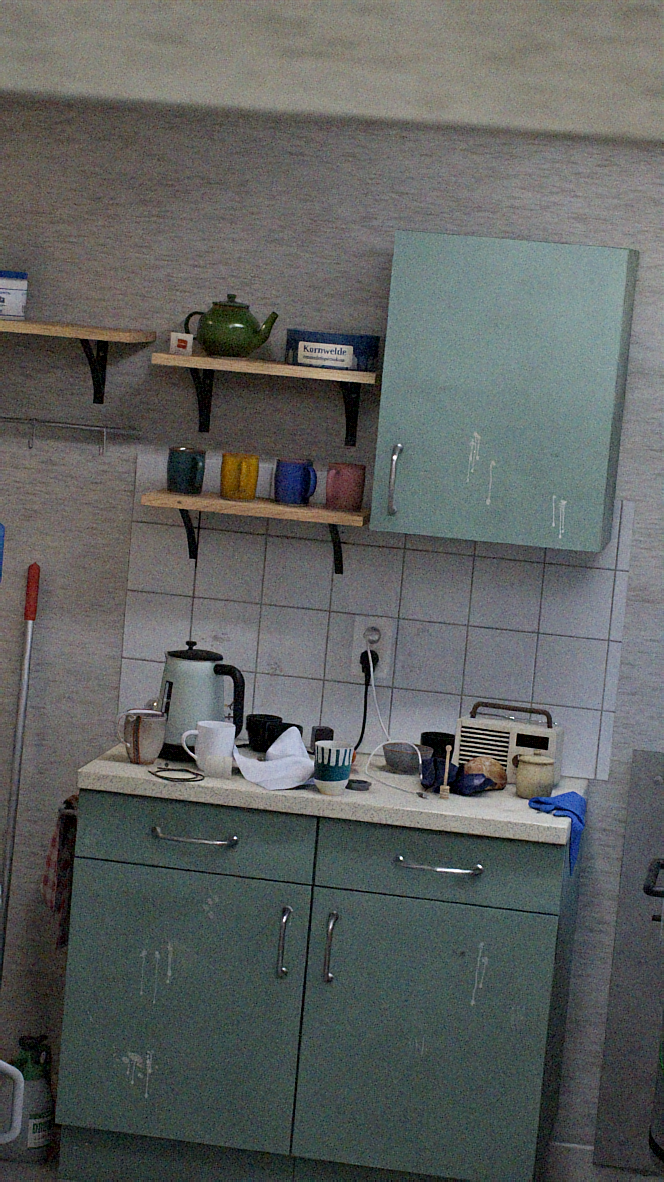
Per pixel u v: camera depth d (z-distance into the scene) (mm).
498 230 5867
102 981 5633
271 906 5556
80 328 5798
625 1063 5975
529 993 5483
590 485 5588
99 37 1864
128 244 6008
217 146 5952
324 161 5916
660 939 5419
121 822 5591
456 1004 5511
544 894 5458
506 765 5816
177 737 5765
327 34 1838
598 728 5937
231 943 5578
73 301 6042
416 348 5620
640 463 5867
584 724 5941
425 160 5878
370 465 5967
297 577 6015
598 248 5536
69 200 6020
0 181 6042
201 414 5997
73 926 5632
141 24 1858
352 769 5797
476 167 5862
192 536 5999
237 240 5966
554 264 5554
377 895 5516
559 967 5619
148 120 5972
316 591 6011
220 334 5802
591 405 5571
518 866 5461
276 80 1847
